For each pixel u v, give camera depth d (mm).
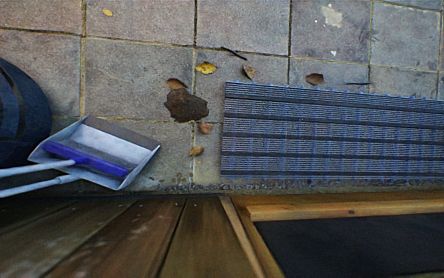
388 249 259
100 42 464
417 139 623
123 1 470
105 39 465
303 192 572
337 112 573
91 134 460
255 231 298
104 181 428
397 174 584
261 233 300
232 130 515
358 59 581
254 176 535
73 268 184
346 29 572
